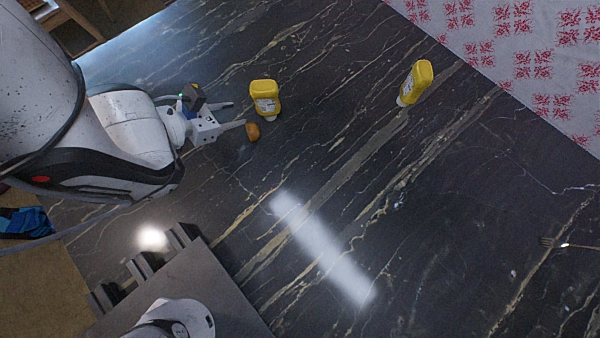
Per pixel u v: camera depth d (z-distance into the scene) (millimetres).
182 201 650
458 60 805
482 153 700
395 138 713
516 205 653
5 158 174
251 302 575
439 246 618
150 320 424
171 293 539
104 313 534
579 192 666
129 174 267
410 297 581
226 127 569
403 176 677
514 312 573
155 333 386
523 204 654
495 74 759
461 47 784
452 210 648
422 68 618
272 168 681
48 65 168
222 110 739
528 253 615
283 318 565
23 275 1276
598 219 643
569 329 563
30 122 166
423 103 752
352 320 565
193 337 451
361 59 803
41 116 170
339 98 755
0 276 1274
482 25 699
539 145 710
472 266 604
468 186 669
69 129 189
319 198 655
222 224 632
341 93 761
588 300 582
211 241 618
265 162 687
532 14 602
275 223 634
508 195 662
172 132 467
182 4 875
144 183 309
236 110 739
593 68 582
